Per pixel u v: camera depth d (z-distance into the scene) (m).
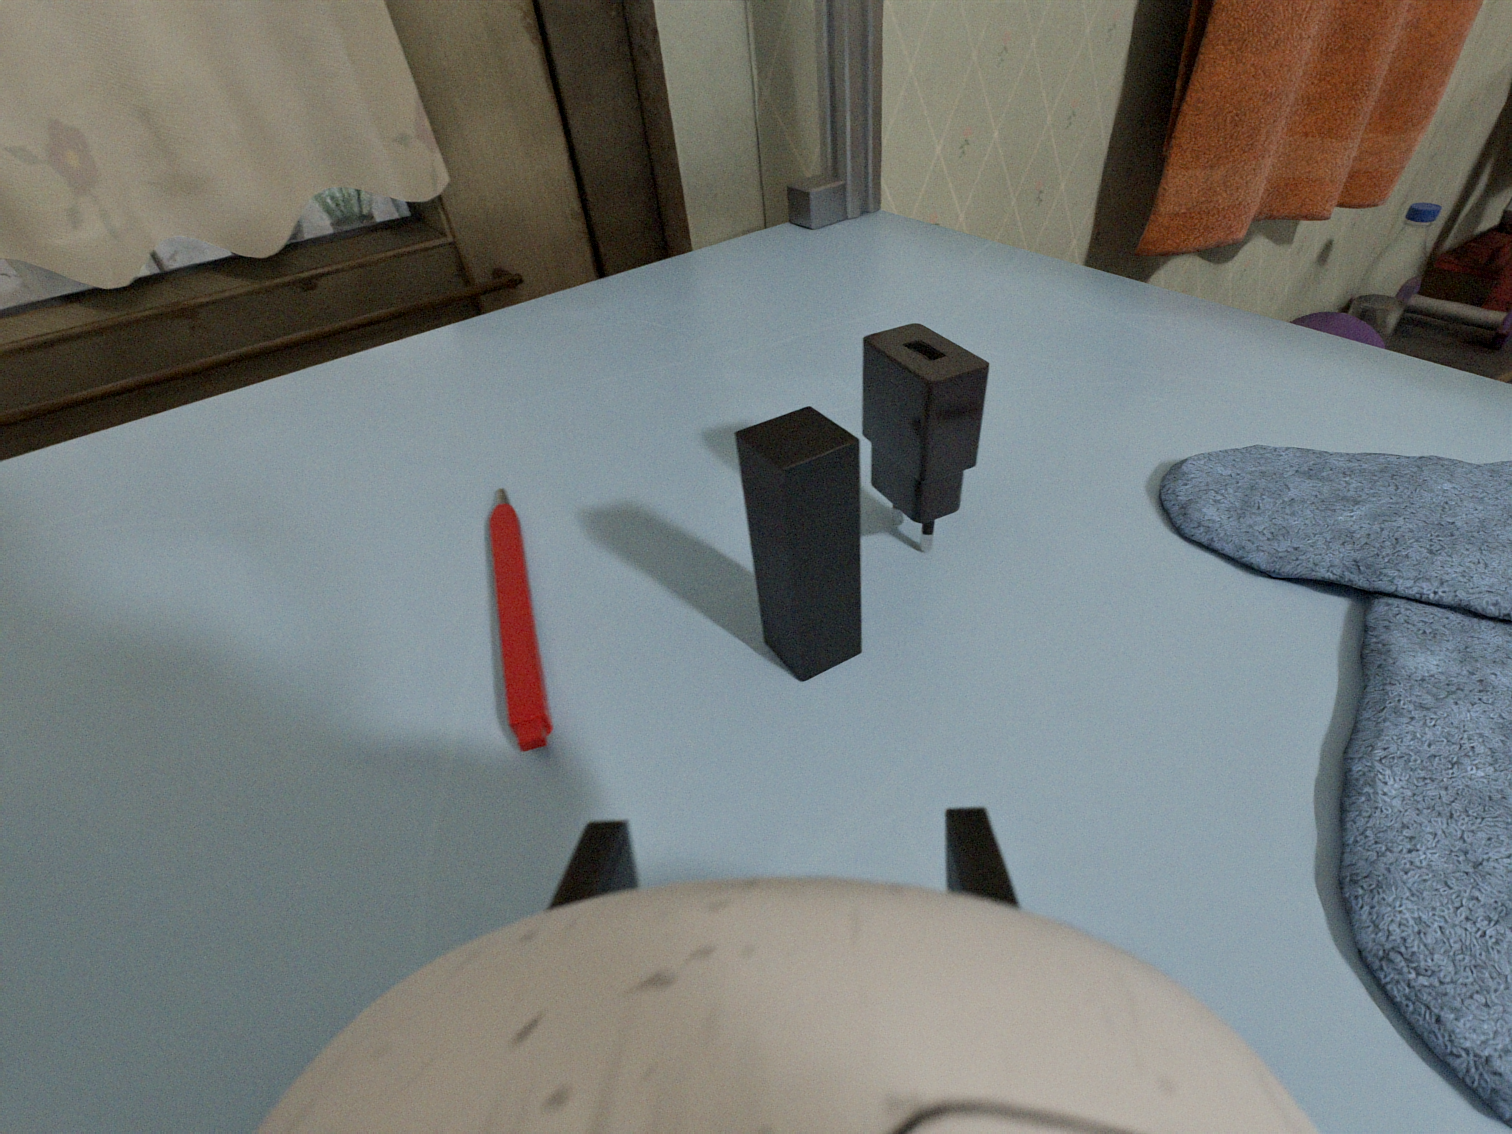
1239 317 0.391
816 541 0.197
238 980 0.176
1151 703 0.217
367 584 0.279
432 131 0.498
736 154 0.572
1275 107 0.717
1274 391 0.336
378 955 0.178
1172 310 0.402
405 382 0.399
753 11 0.522
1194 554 0.262
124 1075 0.163
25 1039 0.170
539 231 0.568
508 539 0.283
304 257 0.508
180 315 0.478
